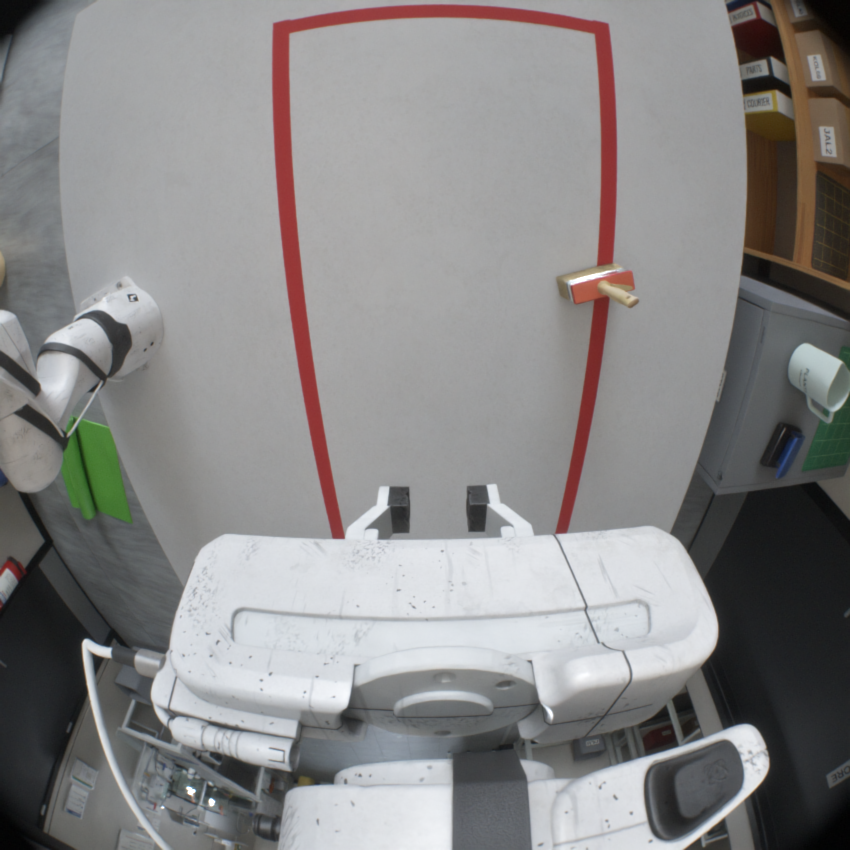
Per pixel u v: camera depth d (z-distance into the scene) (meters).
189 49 0.400
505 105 0.482
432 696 0.104
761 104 0.637
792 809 0.531
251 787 4.005
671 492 0.826
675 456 0.779
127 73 0.400
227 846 2.782
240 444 0.773
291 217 0.571
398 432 0.755
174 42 0.386
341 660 0.112
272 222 0.573
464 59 0.445
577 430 0.750
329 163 0.531
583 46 0.416
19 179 0.947
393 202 0.563
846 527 0.777
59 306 1.276
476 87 0.469
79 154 0.466
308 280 0.622
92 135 0.452
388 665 0.102
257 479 0.813
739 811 0.778
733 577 1.467
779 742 0.828
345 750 3.509
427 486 0.814
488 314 0.648
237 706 0.103
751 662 1.198
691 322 0.638
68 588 2.104
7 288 1.197
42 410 0.375
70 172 0.481
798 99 0.481
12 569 1.488
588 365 0.686
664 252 0.581
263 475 0.808
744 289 0.679
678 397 0.712
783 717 0.874
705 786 0.053
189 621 0.120
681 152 0.490
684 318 0.635
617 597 0.127
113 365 0.540
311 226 0.579
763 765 0.051
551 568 0.142
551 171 0.532
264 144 0.509
